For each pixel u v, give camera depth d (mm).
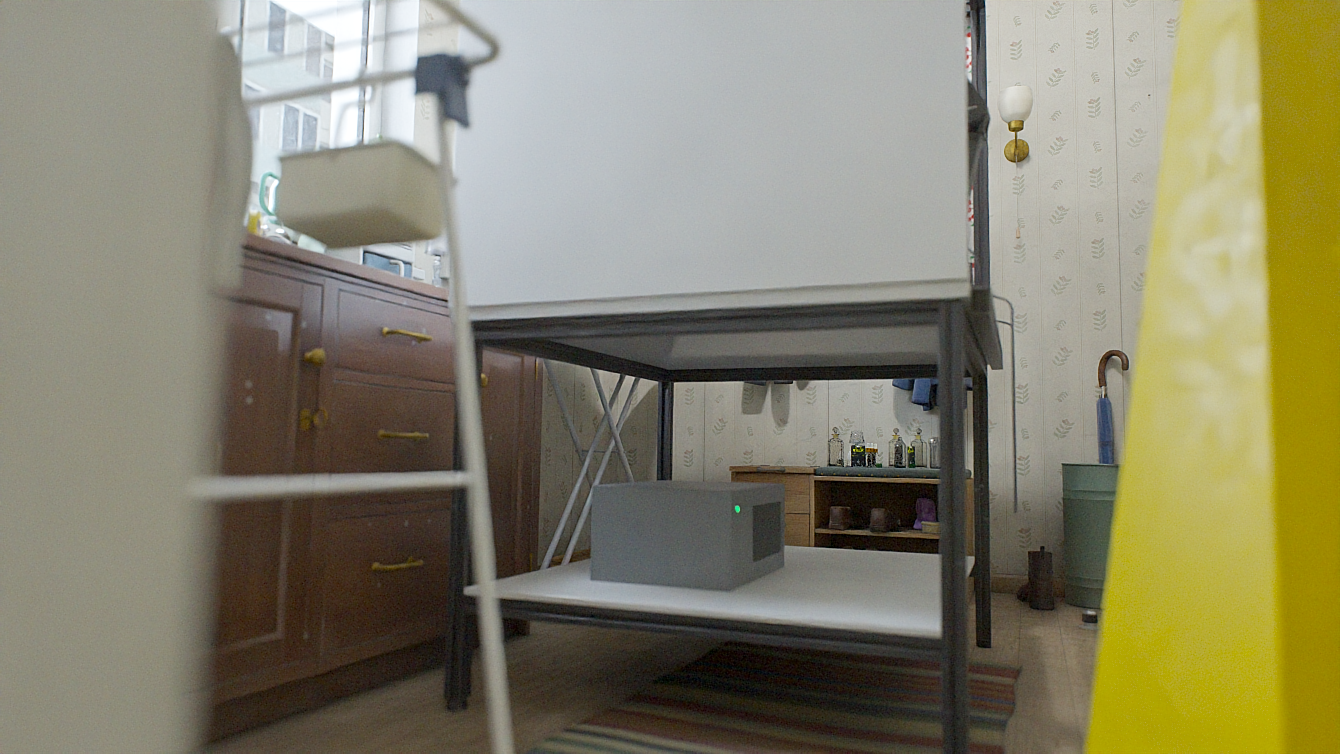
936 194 1395
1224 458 795
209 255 230
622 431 3862
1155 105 3166
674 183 1569
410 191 904
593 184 1631
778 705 1716
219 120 234
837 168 1459
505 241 1693
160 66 212
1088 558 2919
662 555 1743
